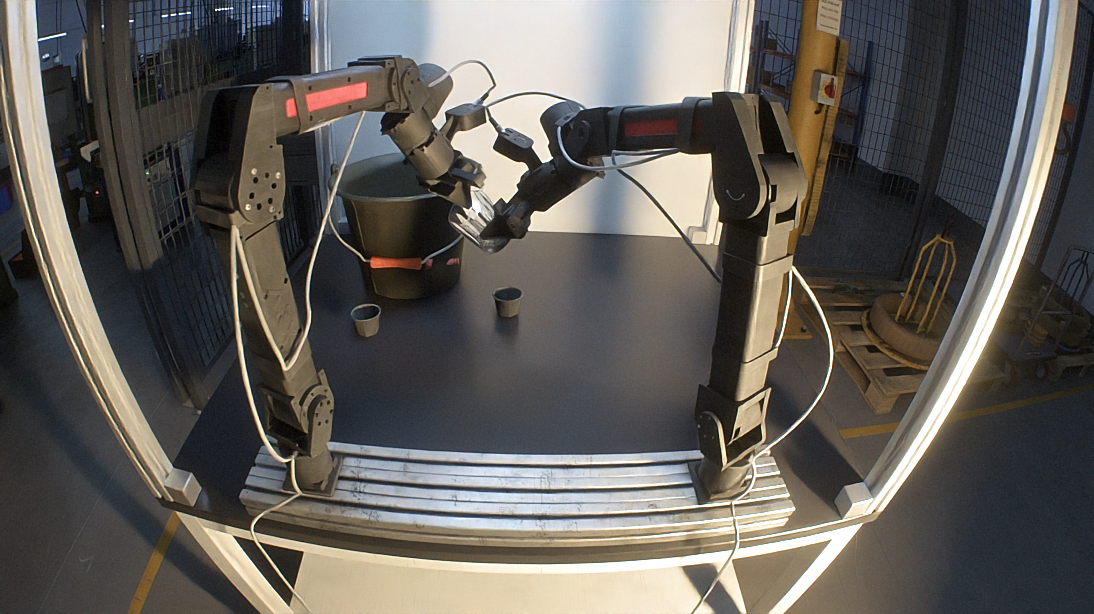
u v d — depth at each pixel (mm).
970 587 1011
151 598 890
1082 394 1788
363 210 887
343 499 533
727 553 586
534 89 1144
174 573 994
